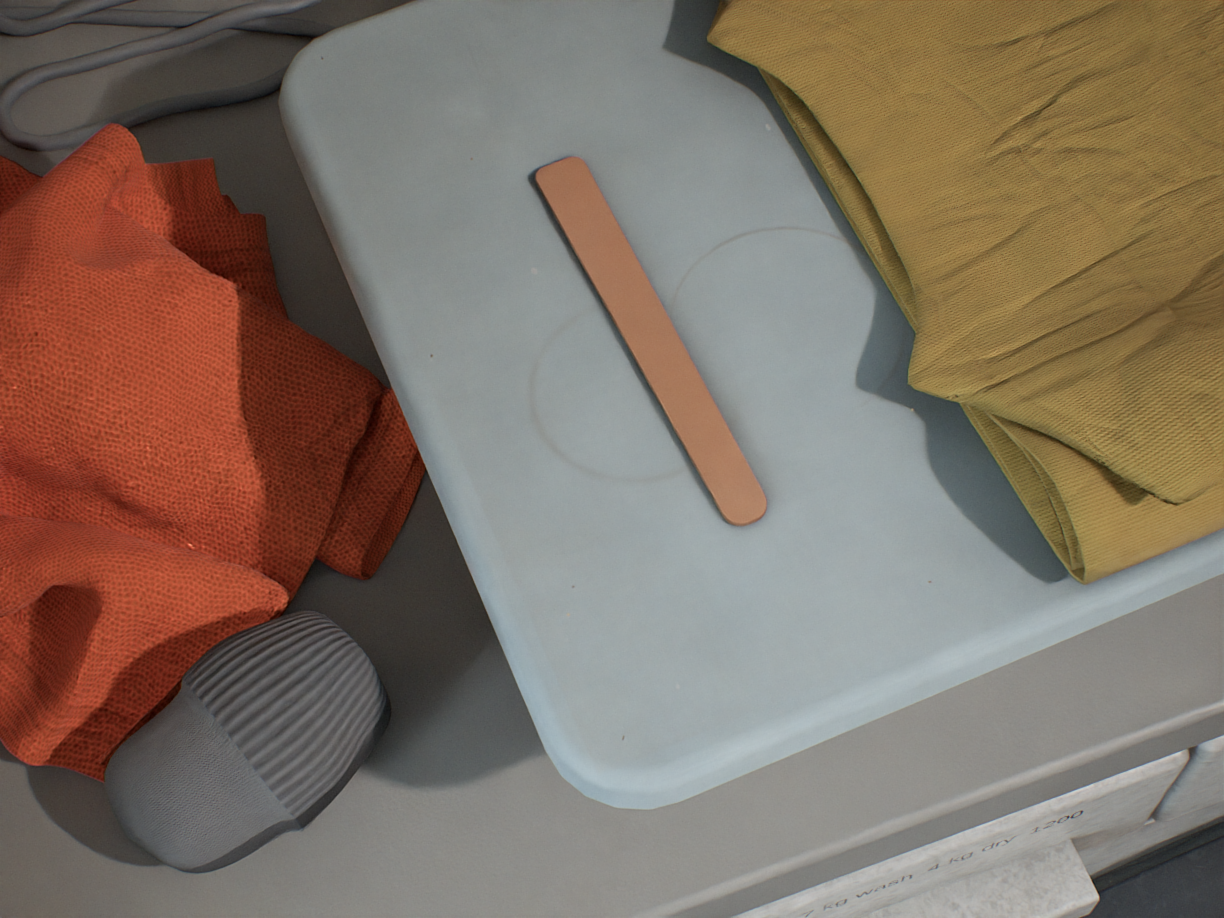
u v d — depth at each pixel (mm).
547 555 547
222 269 703
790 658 527
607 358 579
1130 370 525
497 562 547
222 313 658
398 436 675
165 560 626
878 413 563
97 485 650
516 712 626
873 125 604
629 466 560
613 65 635
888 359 572
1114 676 618
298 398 671
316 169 623
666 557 545
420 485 670
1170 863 822
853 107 607
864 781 607
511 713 626
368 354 698
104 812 618
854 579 537
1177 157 582
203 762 572
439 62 640
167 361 641
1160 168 581
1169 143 584
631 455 562
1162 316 540
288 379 671
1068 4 614
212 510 654
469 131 625
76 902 604
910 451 556
